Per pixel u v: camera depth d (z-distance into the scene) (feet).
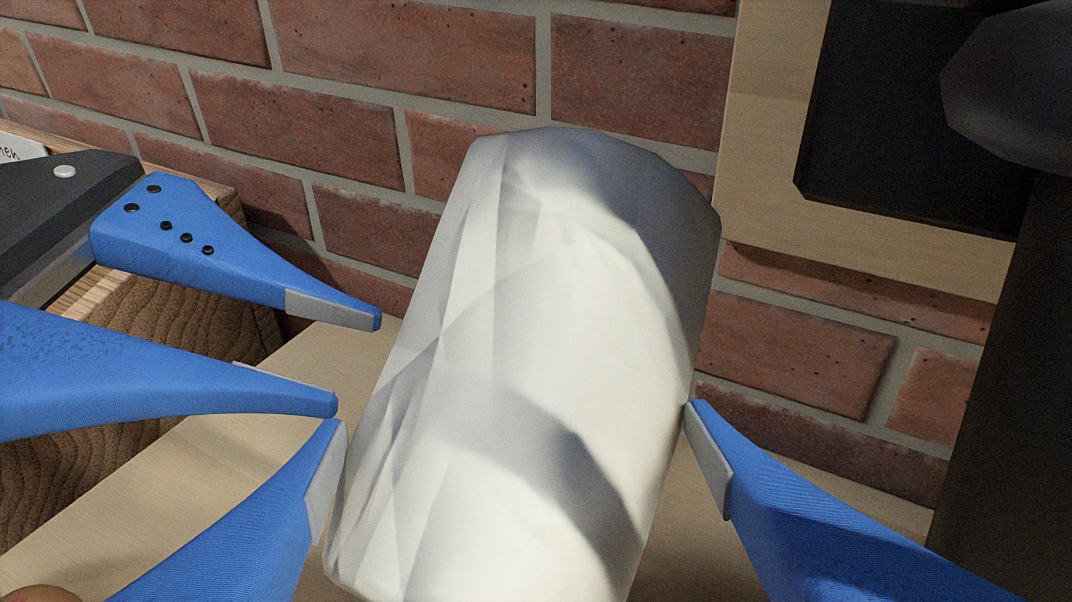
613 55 1.247
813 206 1.159
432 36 1.417
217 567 0.326
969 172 0.481
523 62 1.345
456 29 1.380
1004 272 1.066
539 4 1.269
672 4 1.144
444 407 0.423
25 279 0.644
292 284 0.710
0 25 2.209
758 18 1.048
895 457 1.393
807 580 0.310
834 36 0.483
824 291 1.278
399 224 1.759
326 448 0.439
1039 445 0.366
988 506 0.417
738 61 1.096
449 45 1.408
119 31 1.907
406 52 1.471
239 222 1.969
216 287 0.721
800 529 0.341
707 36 1.150
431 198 1.662
